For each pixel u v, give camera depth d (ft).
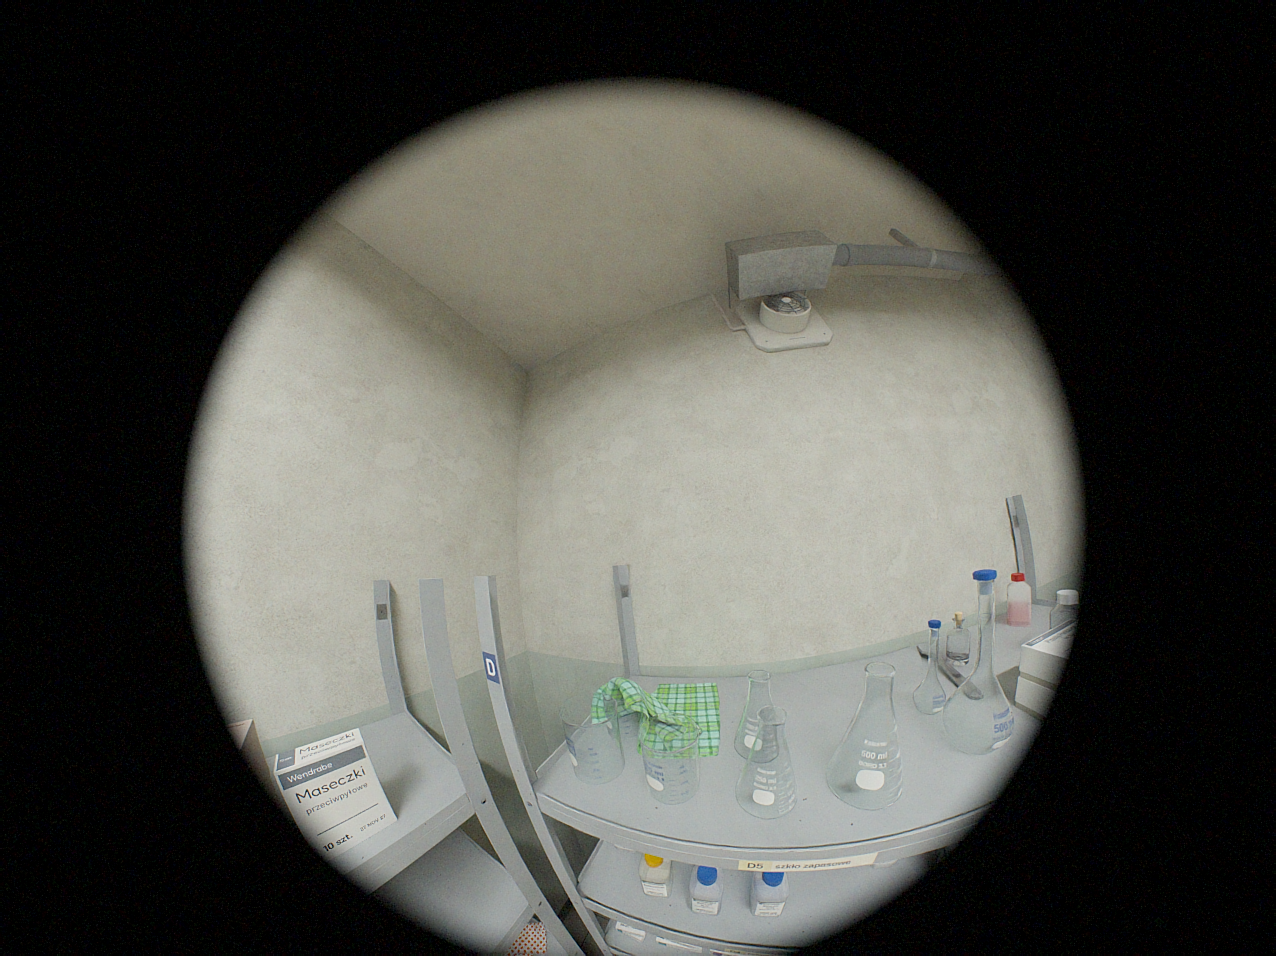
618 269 1.834
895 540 1.294
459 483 2.075
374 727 0.770
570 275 1.827
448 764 0.712
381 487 1.297
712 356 2.093
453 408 1.999
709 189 0.909
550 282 1.865
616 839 0.467
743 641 1.712
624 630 2.067
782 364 1.799
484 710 1.755
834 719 0.822
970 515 0.945
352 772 0.277
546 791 0.676
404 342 1.336
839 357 1.559
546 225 1.192
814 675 1.318
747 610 1.738
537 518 2.695
